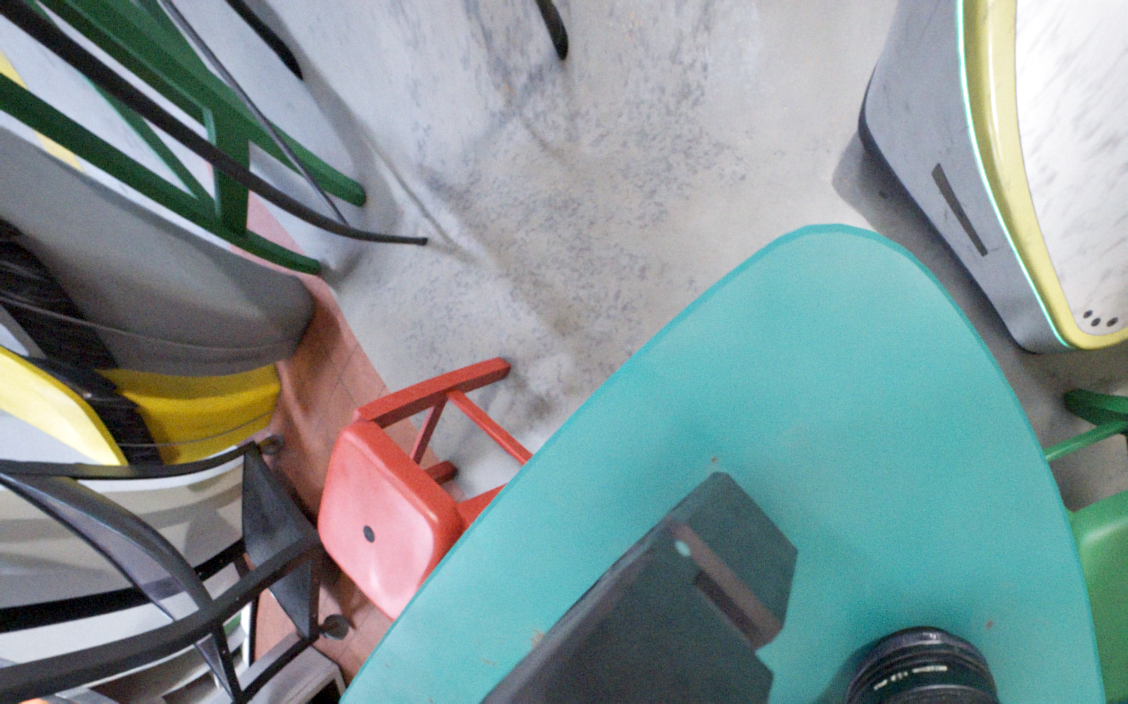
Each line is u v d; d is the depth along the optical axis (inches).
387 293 36.51
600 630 2.74
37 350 27.86
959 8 12.21
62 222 25.77
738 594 4.33
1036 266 13.37
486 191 28.58
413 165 28.38
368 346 40.28
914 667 5.72
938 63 12.98
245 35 28.87
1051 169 12.24
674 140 22.90
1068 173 12.19
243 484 49.55
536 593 9.16
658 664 2.91
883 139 16.56
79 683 24.55
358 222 32.68
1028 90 11.84
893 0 17.51
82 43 34.55
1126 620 13.37
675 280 29.73
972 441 5.37
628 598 3.08
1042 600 5.86
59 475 31.12
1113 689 14.72
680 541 4.00
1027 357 22.72
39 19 15.98
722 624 3.69
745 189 24.28
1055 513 5.21
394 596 28.01
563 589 8.88
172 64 23.64
